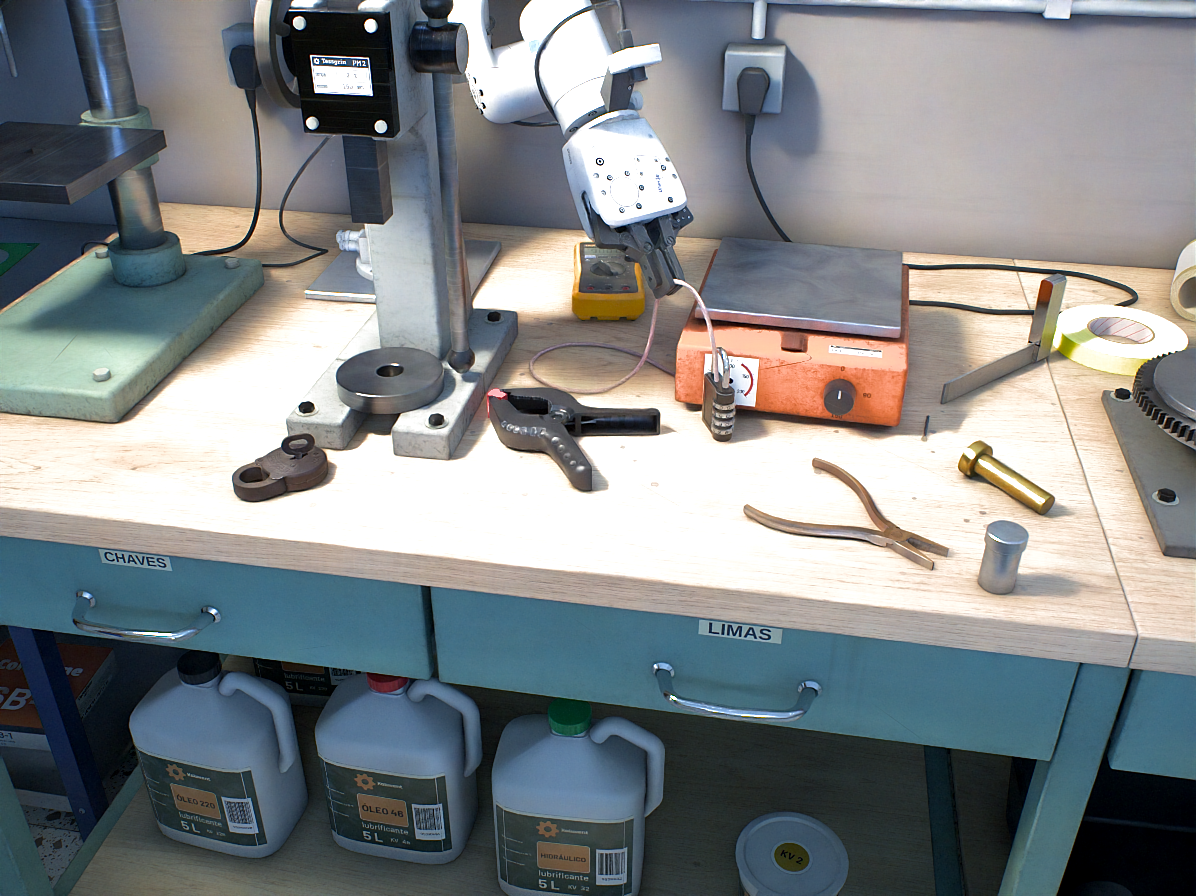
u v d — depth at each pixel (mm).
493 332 1233
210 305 1284
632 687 1024
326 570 977
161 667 1963
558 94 1102
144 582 1066
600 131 1090
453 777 1455
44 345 1194
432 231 1101
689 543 959
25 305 1279
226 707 1444
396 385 1089
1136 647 869
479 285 1414
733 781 1645
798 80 1424
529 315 1340
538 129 1516
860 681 973
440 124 999
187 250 1511
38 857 1413
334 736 1435
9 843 1354
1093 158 1409
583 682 1032
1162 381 1042
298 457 1038
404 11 948
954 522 985
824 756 1686
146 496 1018
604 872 1422
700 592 916
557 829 1390
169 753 1452
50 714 1620
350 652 1065
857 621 903
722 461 1068
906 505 1007
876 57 1394
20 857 1378
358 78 931
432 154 1075
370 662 1067
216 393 1179
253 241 1538
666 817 1590
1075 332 1253
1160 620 875
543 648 1019
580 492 1024
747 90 1367
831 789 1633
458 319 1097
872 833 1567
